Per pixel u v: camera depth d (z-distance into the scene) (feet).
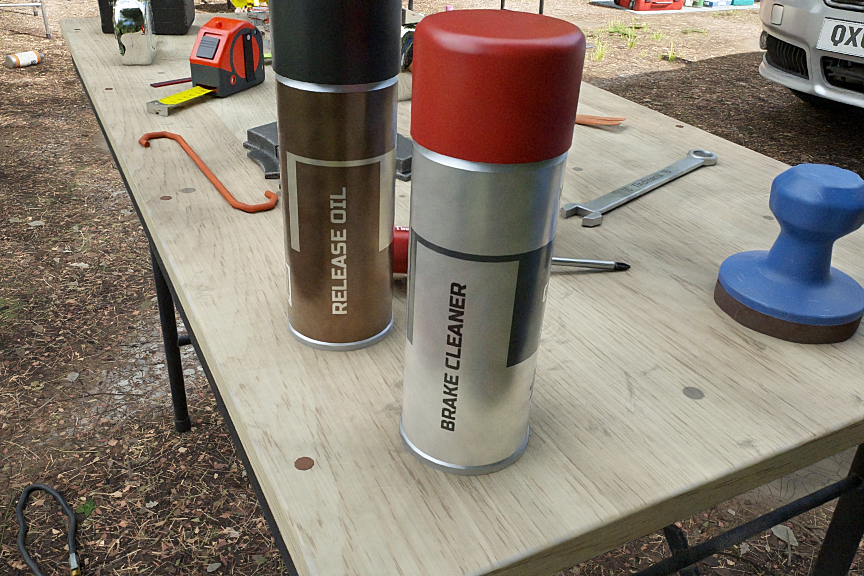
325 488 1.126
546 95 0.880
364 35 1.156
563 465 1.192
